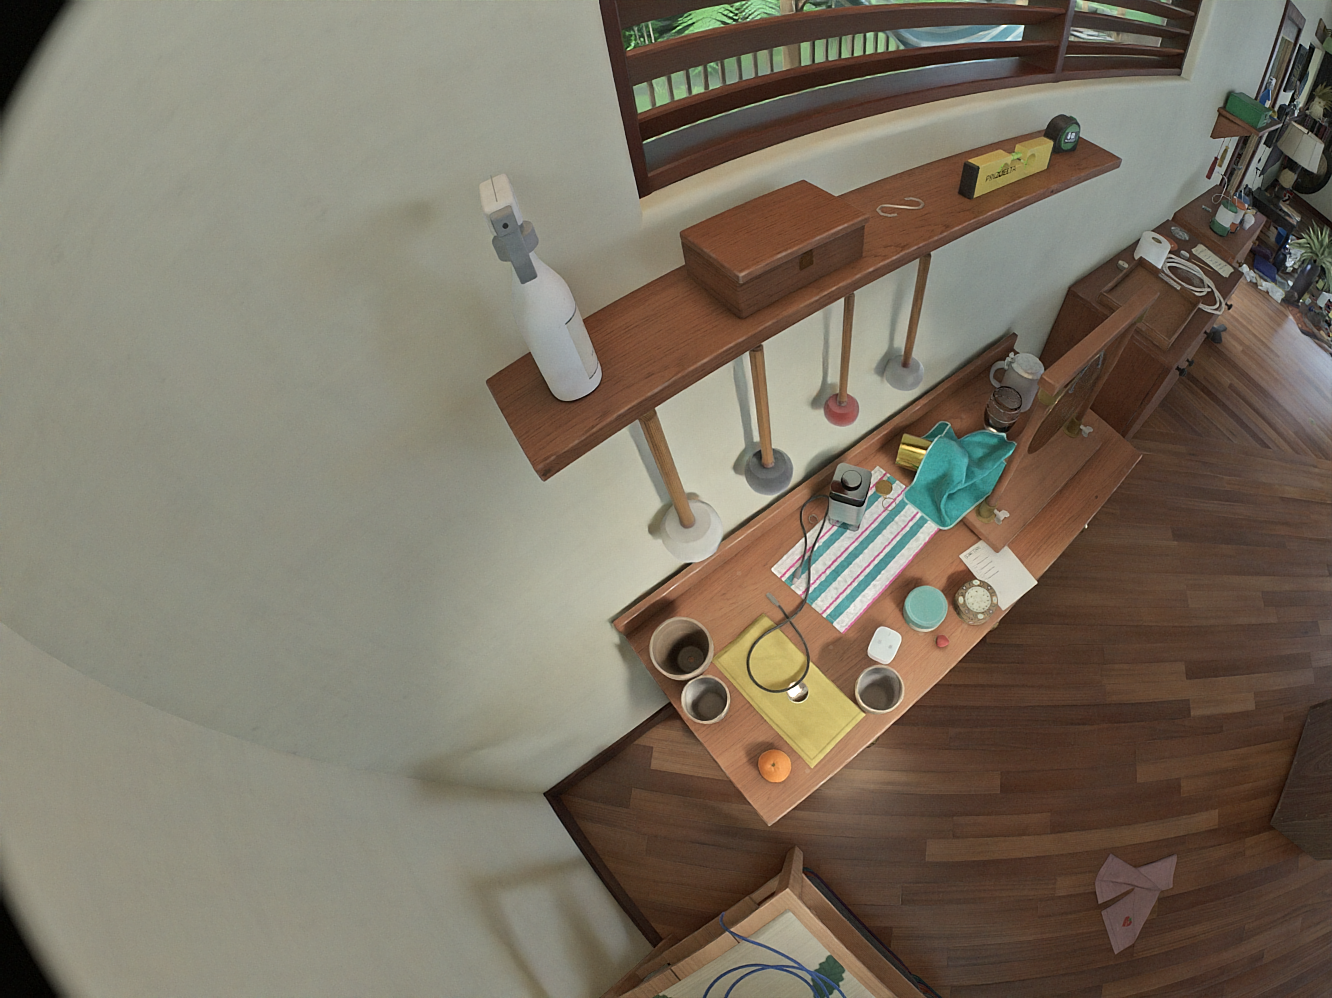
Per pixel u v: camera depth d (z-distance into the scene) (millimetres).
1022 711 1701
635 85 468
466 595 698
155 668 315
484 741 1018
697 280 554
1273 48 1284
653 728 1706
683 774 1631
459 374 478
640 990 695
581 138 393
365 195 293
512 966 704
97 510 201
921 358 1167
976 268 1041
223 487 327
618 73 394
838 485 1050
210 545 339
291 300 297
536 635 896
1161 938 1228
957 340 1228
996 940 1318
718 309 538
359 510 479
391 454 473
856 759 1651
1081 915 1326
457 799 1017
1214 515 2045
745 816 1565
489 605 750
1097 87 819
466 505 597
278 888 367
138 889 140
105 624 235
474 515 617
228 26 107
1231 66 1147
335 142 244
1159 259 1532
